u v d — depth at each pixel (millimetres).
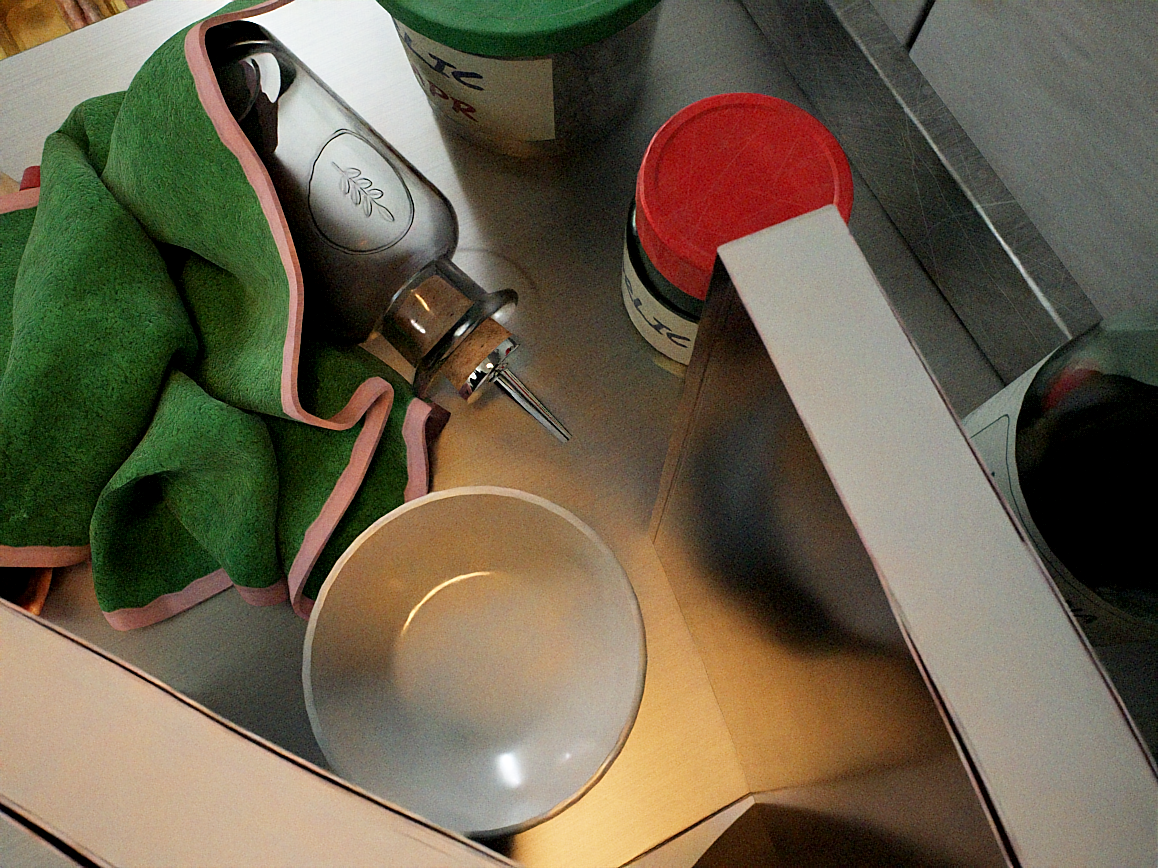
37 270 297
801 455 132
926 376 128
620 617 239
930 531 121
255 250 300
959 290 349
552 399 350
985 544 120
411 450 321
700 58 394
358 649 244
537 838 305
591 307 361
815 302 132
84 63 395
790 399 128
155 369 298
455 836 116
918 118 327
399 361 354
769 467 150
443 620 251
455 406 349
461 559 254
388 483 332
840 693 156
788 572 163
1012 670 115
